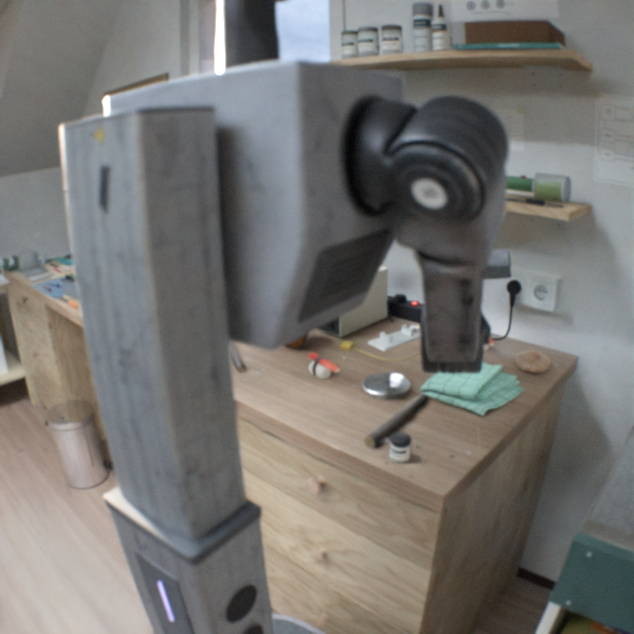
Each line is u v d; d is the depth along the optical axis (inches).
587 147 41.79
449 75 49.16
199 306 18.67
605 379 46.56
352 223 19.95
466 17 45.37
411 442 35.83
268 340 20.04
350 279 22.07
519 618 52.41
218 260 18.99
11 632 48.61
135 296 17.27
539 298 48.60
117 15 88.50
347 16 54.96
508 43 36.89
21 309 92.52
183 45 77.94
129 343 18.38
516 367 46.30
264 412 40.41
